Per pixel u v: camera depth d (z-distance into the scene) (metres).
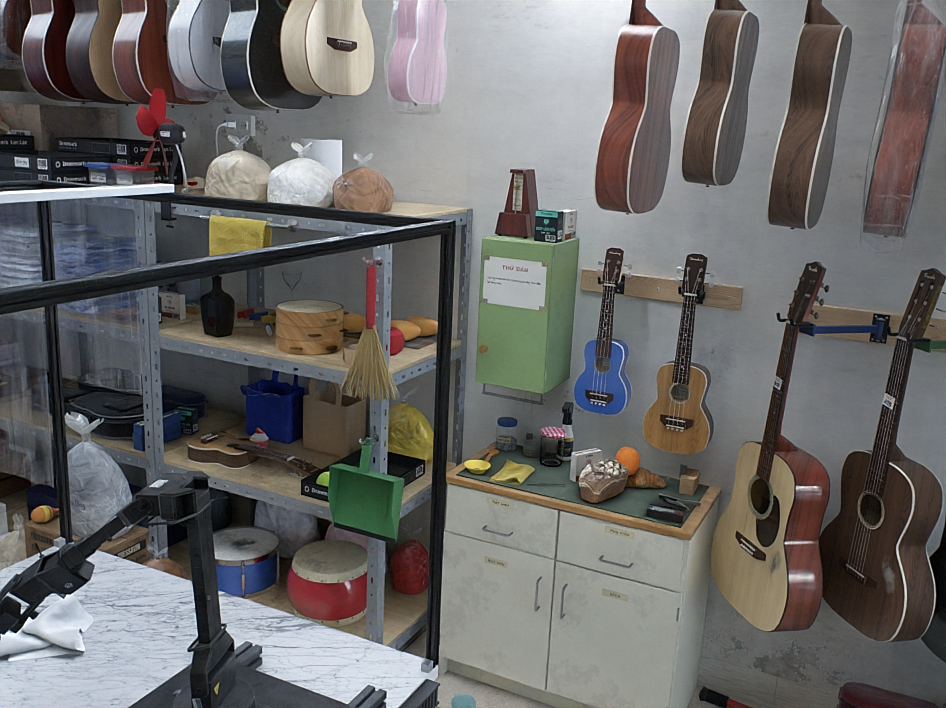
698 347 2.827
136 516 1.335
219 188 2.889
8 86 3.703
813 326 2.440
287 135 3.368
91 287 0.906
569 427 3.015
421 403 3.333
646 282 2.841
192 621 1.897
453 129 3.059
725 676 2.999
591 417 3.037
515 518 2.784
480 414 3.229
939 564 2.477
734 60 2.210
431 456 3.254
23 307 0.834
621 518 2.620
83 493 3.105
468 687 2.989
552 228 2.768
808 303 2.420
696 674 3.015
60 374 2.109
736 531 2.674
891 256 2.531
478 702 2.915
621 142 2.315
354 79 2.904
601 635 2.728
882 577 2.401
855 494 2.510
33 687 1.659
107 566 2.106
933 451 2.581
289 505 2.974
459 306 3.168
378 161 3.215
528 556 2.790
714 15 2.222
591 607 2.725
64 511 2.178
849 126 2.515
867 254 2.558
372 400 2.737
